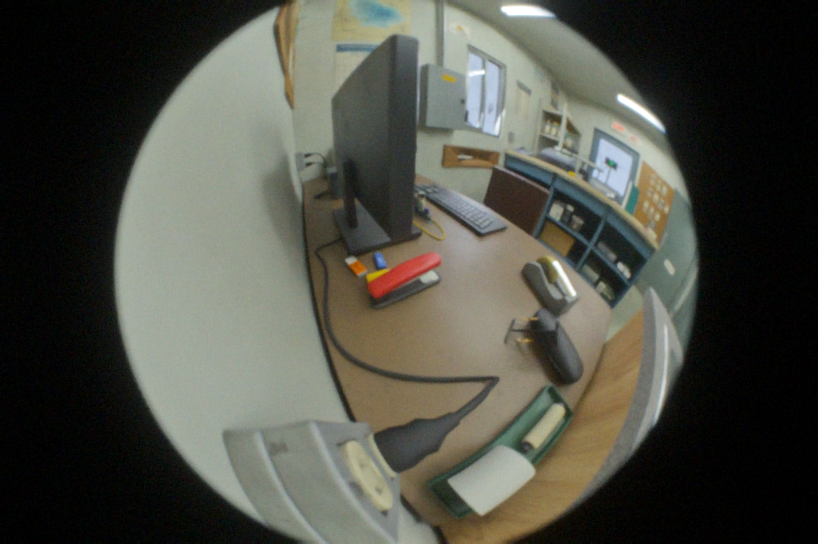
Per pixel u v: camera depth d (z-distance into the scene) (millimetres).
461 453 142
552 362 201
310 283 407
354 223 459
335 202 661
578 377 162
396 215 252
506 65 793
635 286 1260
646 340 80
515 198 792
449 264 403
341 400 219
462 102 942
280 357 111
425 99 875
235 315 72
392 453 65
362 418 180
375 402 199
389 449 67
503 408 183
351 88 219
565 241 1429
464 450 145
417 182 850
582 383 175
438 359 248
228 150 74
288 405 83
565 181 1118
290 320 173
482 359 244
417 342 269
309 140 825
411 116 167
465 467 123
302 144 819
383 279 299
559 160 1130
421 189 722
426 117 966
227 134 65
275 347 110
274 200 231
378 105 168
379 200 271
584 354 216
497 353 249
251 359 71
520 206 775
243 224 109
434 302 326
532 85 1015
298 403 98
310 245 449
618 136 760
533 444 113
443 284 359
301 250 414
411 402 201
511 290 347
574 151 1079
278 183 274
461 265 401
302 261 385
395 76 123
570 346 202
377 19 306
